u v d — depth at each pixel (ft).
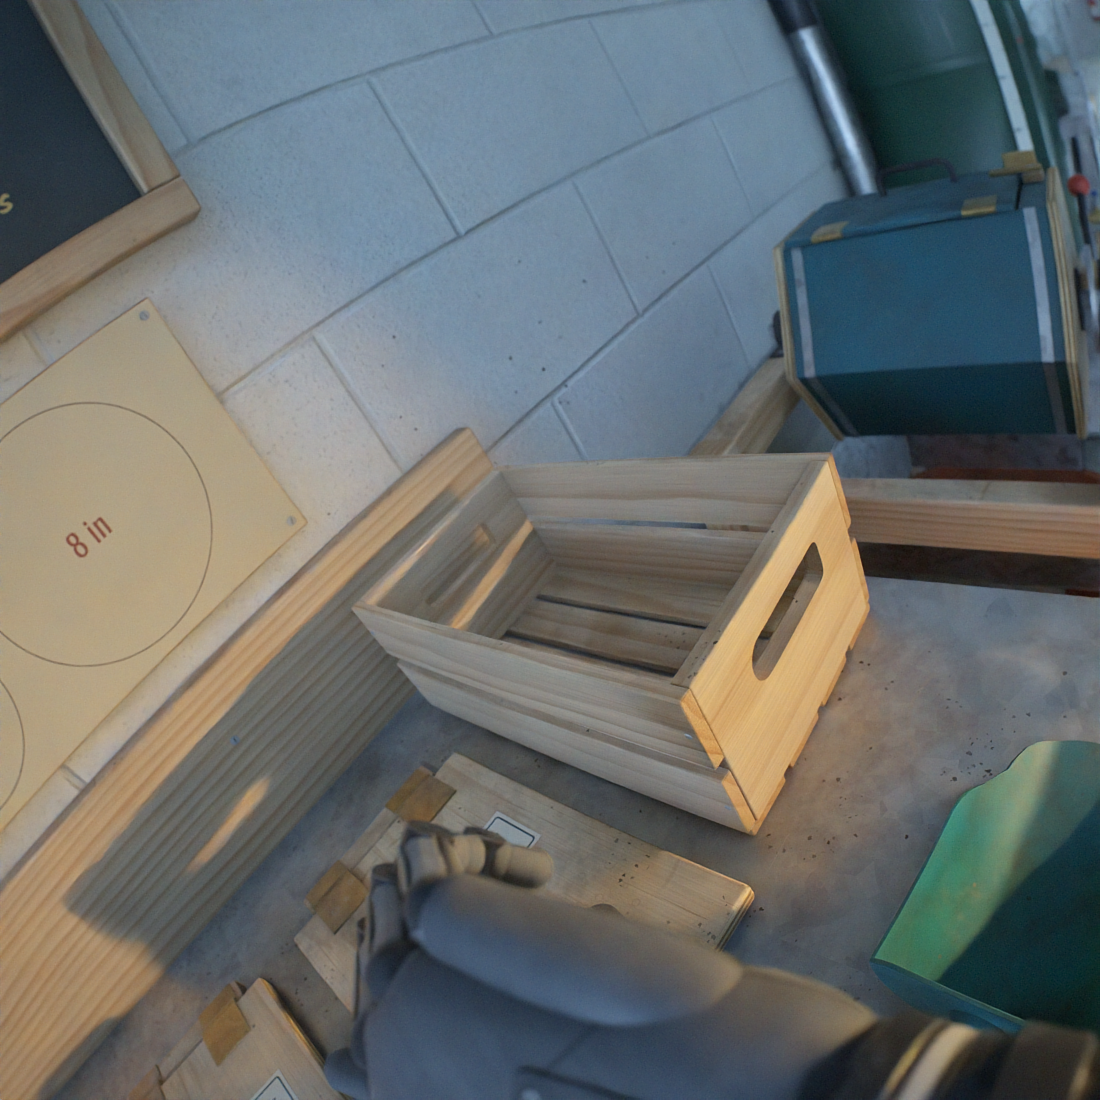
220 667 1.615
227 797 1.634
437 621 1.832
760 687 1.068
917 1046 0.241
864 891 0.936
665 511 1.604
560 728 1.308
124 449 1.447
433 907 0.385
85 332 1.371
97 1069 1.249
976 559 2.123
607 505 1.735
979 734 1.034
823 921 0.933
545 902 0.384
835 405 2.401
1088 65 22.181
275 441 1.758
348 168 1.802
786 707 1.143
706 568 1.657
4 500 1.251
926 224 1.806
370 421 1.953
